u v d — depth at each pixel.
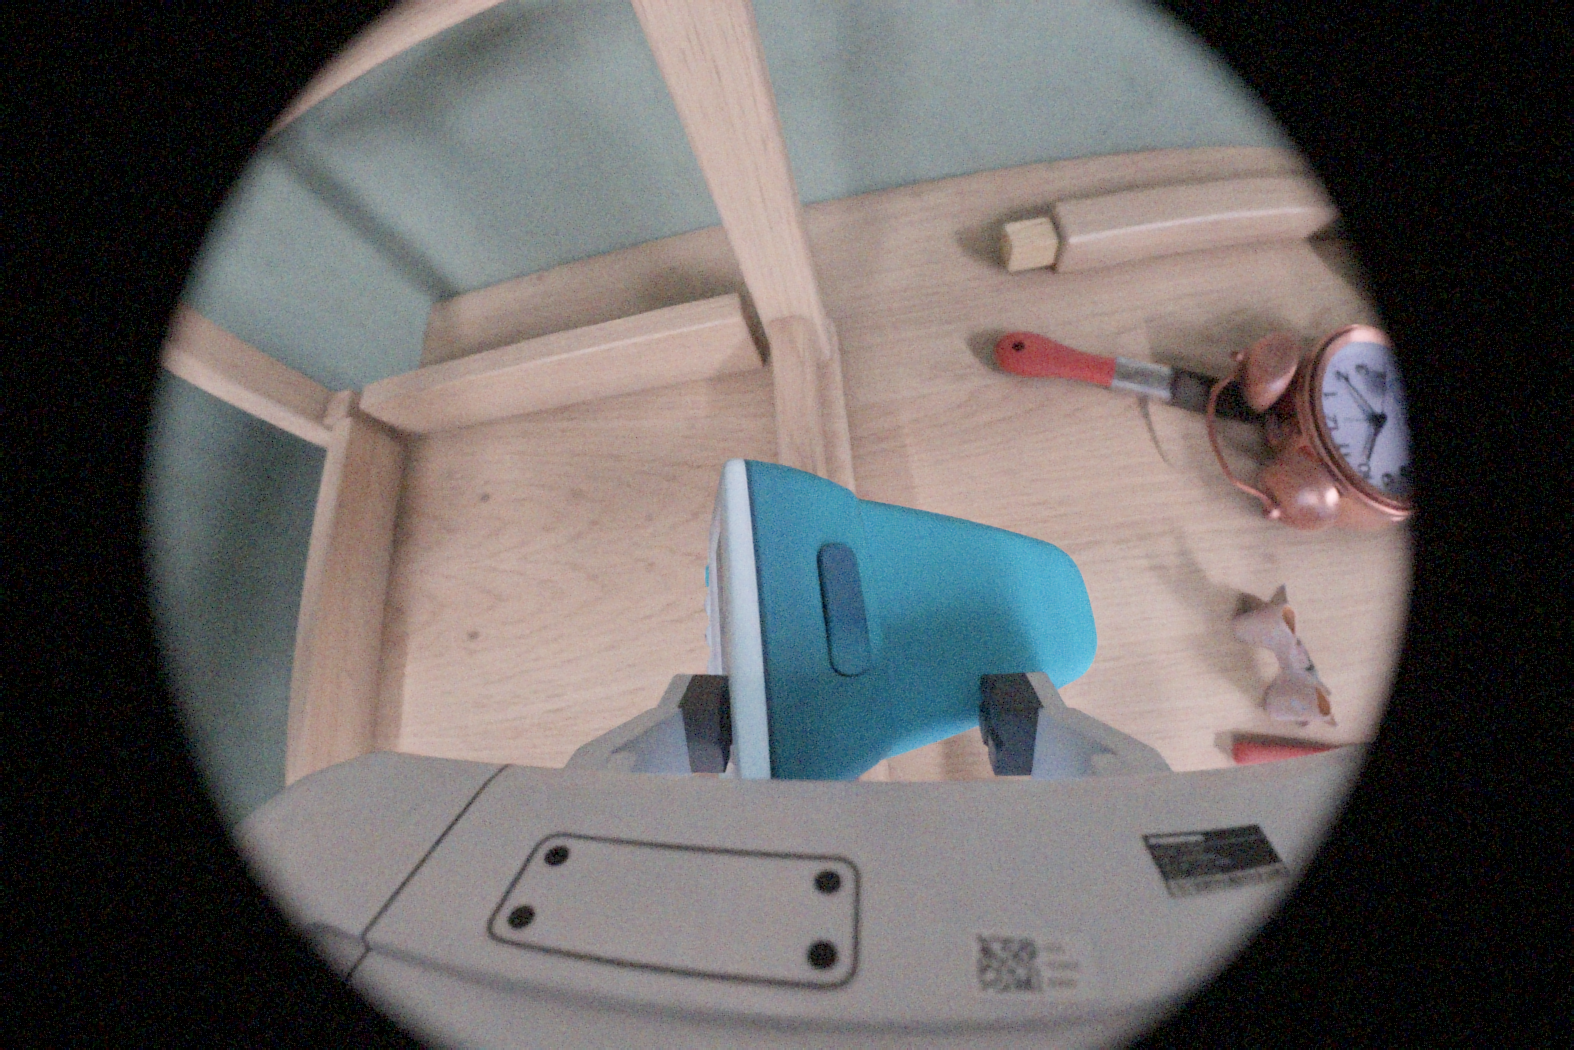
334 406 0.386
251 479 0.662
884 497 0.349
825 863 0.070
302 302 0.475
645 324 0.333
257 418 0.656
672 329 0.327
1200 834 0.066
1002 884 0.064
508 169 0.380
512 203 0.410
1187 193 0.327
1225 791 0.072
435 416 0.394
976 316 0.372
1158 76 0.326
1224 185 0.323
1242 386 0.294
